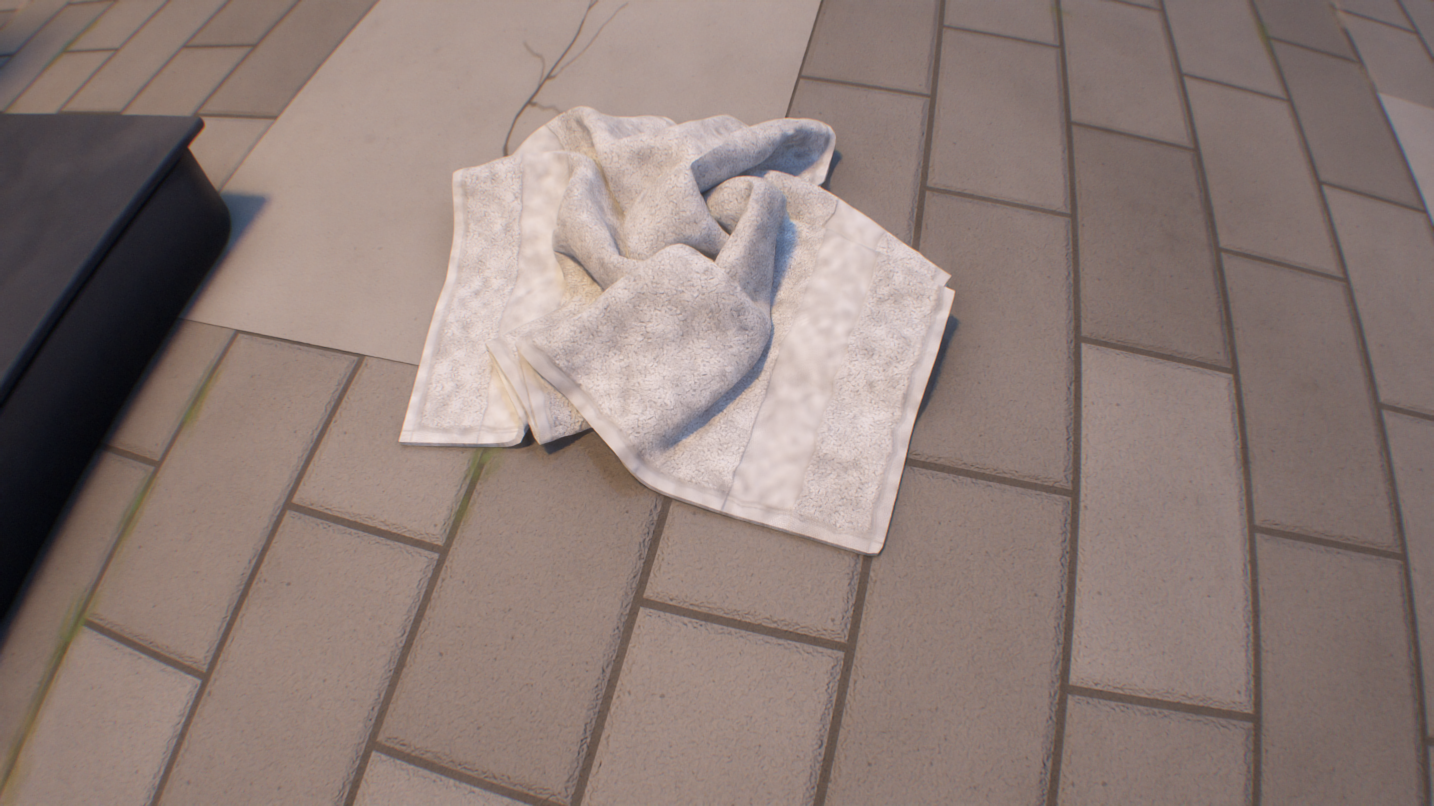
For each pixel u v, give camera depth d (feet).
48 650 1.194
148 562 1.280
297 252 1.649
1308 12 2.053
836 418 1.350
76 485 1.371
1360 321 1.428
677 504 1.302
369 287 1.579
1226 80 1.851
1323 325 1.426
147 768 1.090
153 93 2.072
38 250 1.331
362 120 1.880
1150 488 1.268
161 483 1.365
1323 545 1.188
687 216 1.330
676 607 1.212
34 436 1.252
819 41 1.945
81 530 1.318
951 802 1.039
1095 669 1.120
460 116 1.854
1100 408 1.353
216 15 2.285
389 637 1.202
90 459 1.401
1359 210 1.595
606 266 1.361
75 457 1.355
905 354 1.353
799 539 1.260
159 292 1.505
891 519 1.269
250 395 1.459
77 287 1.296
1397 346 1.391
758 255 1.368
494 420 1.382
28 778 1.073
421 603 1.230
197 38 2.217
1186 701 1.081
